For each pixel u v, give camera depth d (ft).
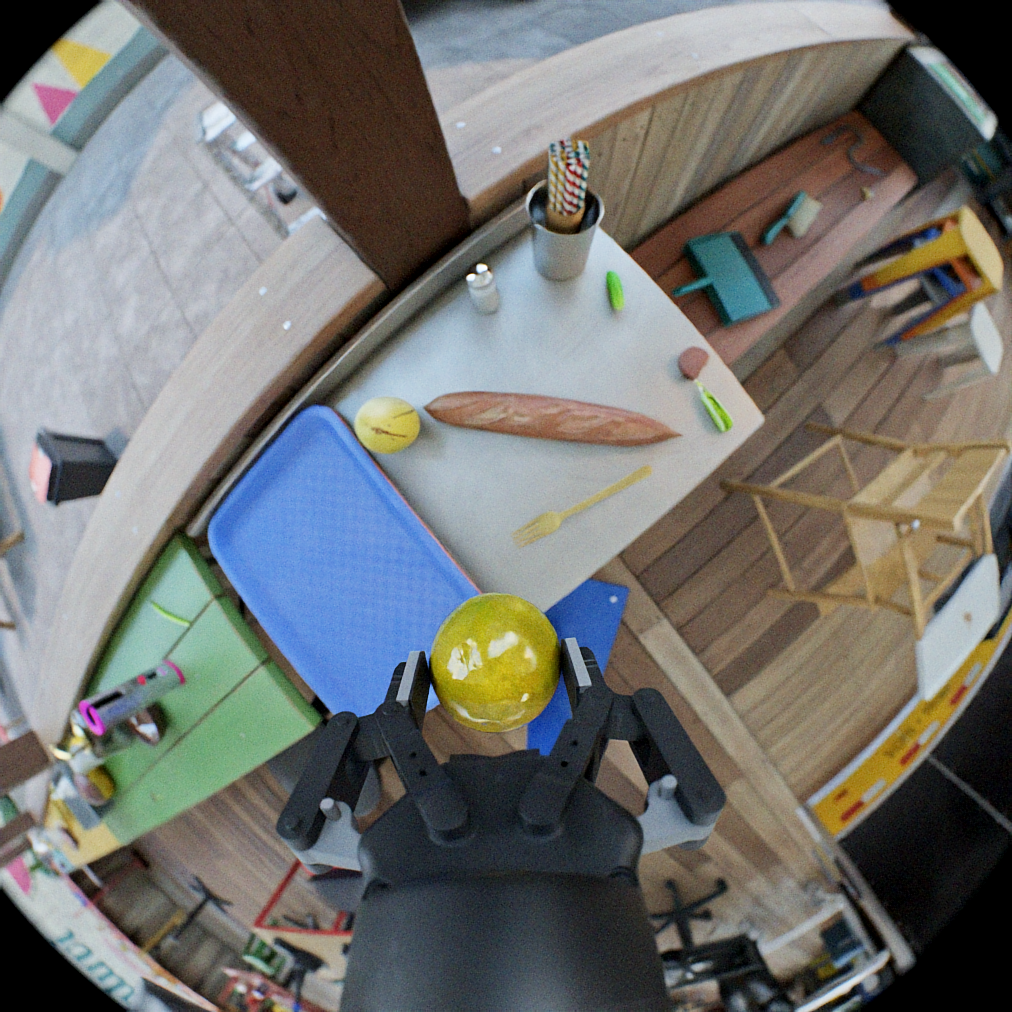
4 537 6.393
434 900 0.173
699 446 1.570
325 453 1.686
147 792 1.964
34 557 6.091
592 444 1.622
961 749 2.520
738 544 4.357
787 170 2.640
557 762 0.344
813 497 2.886
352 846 0.286
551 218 1.228
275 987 3.236
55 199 5.745
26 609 6.376
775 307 2.798
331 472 1.687
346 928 5.072
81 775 1.766
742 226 2.775
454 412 1.568
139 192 5.158
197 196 4.959
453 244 1.530
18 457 6.051
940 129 1.401
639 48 1.144
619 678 4.607
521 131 1.252
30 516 6.026
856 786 3.856
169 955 4.630
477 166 1.282
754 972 2.294
